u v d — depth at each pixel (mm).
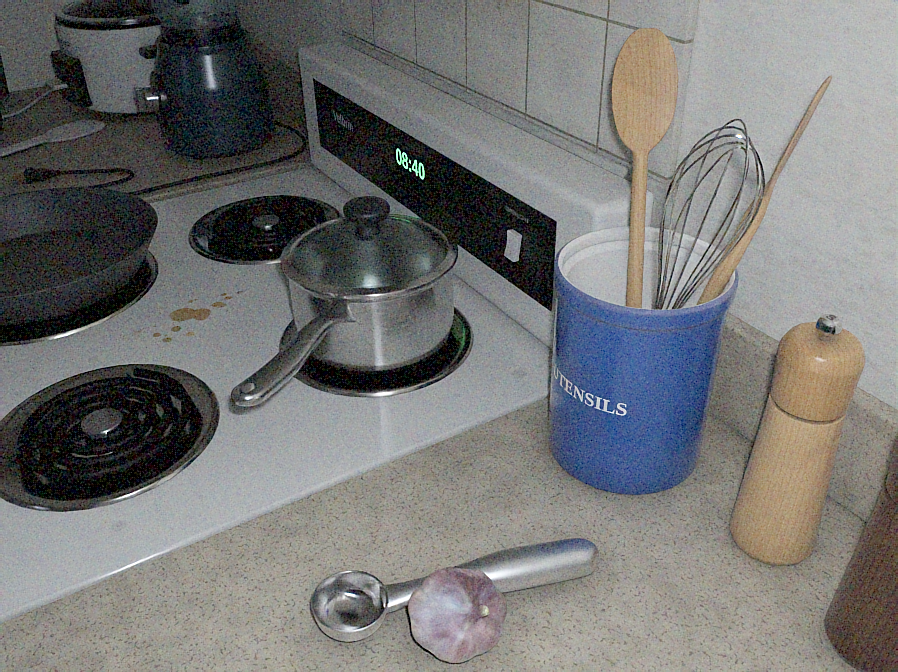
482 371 753
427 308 720
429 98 893
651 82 582
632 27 655
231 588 545
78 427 694
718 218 654
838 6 516
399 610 528
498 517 595
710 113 629
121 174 1148
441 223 882
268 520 596
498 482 625
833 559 558
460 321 819
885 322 555
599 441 591
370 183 1014
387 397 723
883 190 527
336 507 605
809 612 522
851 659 485
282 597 538
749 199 622
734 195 633
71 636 516
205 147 1163
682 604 529
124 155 1209
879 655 472
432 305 724
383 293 685
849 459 576
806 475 511
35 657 503
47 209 971
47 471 633
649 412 566
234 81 1137
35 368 768
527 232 745
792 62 556
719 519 590
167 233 1002
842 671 487
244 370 760
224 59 1124
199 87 1123
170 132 1172
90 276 794
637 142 590
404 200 943
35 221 967
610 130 714
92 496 622
